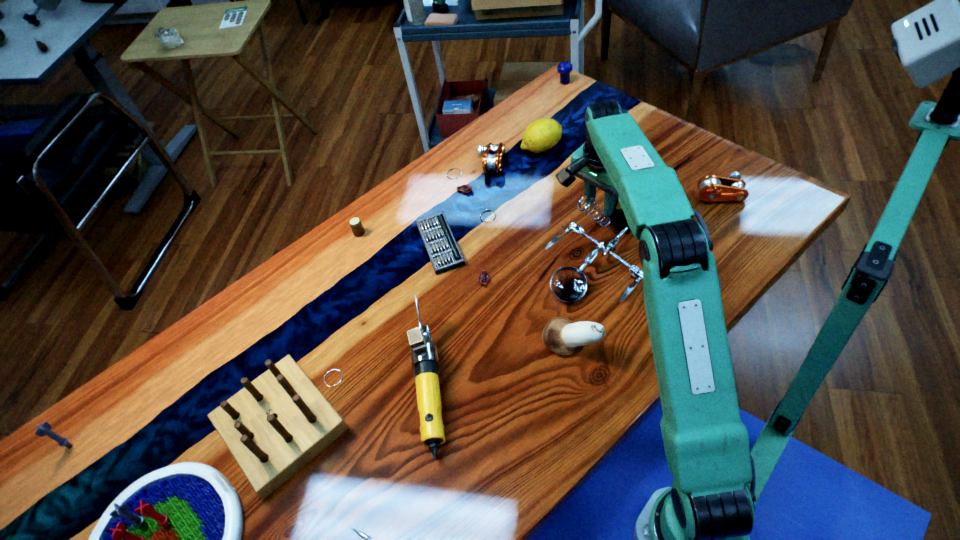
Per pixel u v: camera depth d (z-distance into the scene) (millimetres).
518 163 1388
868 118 2399
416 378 1017
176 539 925
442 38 2020
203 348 1173
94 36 3885
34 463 1062
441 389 1042
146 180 2737
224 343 1174
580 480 916
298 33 3522
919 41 714
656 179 814
